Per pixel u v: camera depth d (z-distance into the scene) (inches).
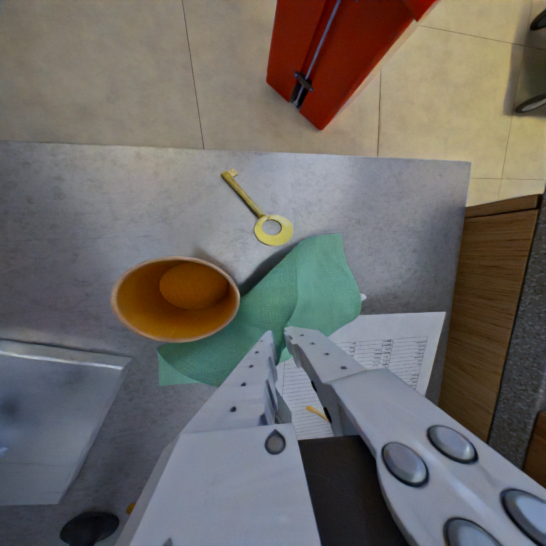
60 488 6.26
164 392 6.95
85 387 5.74
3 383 5.29
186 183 5.70
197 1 28.37
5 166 4.85
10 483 5.91
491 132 42.25
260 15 30.15
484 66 38.83
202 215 5.97
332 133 35.89
